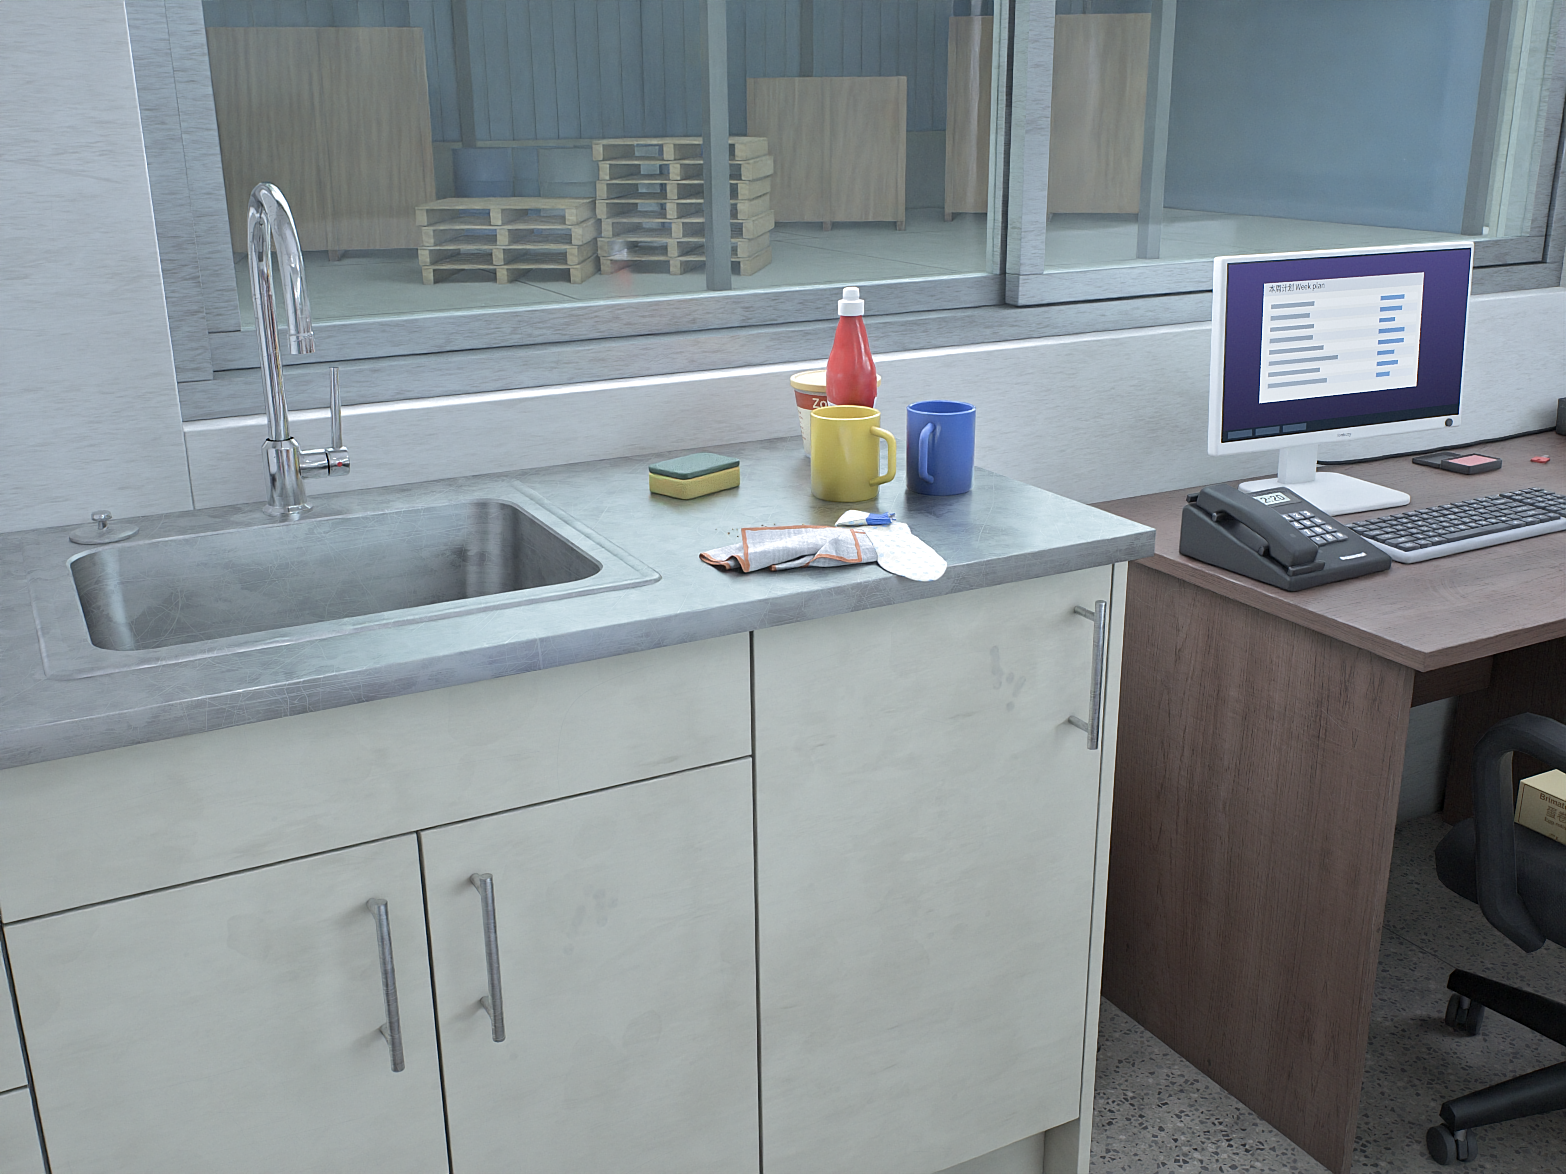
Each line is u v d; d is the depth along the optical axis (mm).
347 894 1324
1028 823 1687
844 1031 1643
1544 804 1952
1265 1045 2066
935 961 1678
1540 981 2413
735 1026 1569
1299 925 1973
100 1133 1277
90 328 1614
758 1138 1627
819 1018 1621
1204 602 2036
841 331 1765
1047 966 1765
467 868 1372
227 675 1219
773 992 1581
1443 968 2451
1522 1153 2024
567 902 1432
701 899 1505
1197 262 2387
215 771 1239
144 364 1649
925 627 1544
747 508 1697
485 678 1286
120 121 1574
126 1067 1272
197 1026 1292
